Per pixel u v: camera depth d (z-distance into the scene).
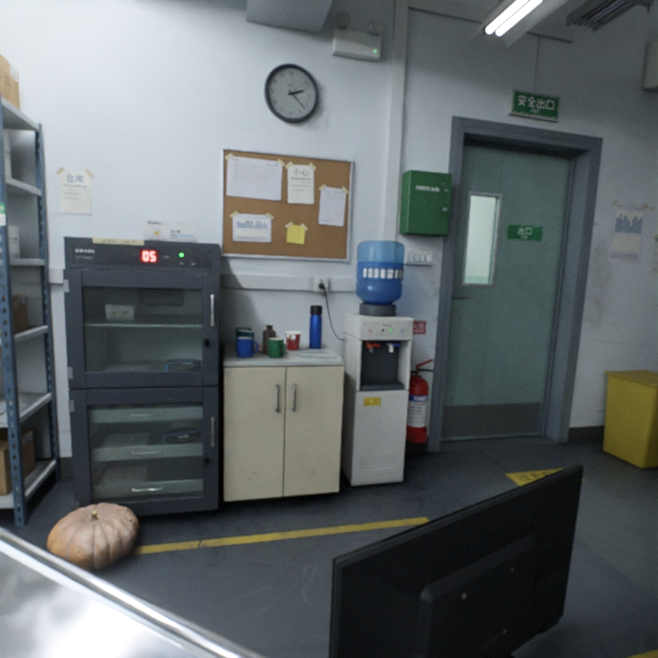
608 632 1.468
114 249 1.798
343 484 2.444
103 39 2.129
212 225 2.381
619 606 1.589
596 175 2.914
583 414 3.191
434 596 1.034
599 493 2.444
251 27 2.282
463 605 1.099
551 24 2.658
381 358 2.469
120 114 2.196
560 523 1.359
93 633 0.355
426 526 1.027
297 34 2.341
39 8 2.046
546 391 3.258
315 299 2.580
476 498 2.345
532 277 3.096
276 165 2.402
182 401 1.932
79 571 0.415
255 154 2.370
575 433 3.189
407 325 2.338
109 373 1.841
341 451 2.607
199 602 1.538
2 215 1.733
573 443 3.183
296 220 2.475
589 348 3.116
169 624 0.360
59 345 2.284
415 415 2.669
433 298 2.763
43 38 2.068
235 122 2.332
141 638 0.352
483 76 2.628
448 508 2.234
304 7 2.126
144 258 1.829
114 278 1.792
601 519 2.175
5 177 1.753
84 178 2.198
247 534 1.948
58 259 2.225
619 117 2.899
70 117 2.145
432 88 2.563
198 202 2.347
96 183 2.216
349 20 2.310
